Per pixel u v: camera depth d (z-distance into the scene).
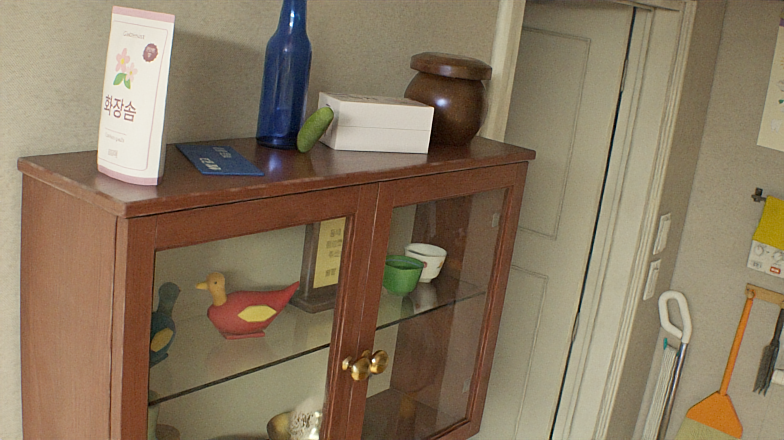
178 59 1.078
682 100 2.509
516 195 1.415
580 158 2.512
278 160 1.079
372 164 1.131
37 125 0.945
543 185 2.592
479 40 1.591
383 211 1.146
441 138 1.337
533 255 2.643
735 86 2.647
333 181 1.042
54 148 0.971
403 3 1.394
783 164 2.588
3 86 0.897
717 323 2.782
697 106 2.630
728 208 2.714
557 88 2.522
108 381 0.883
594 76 2.451
